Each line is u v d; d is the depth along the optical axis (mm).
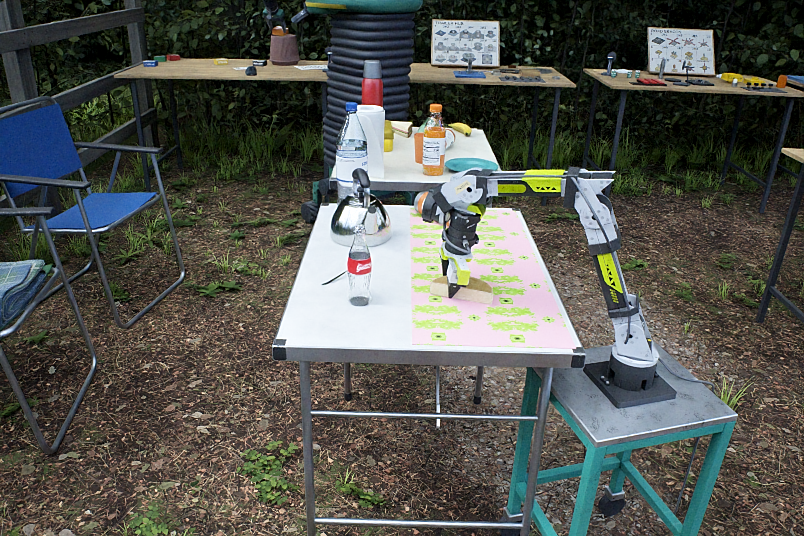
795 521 1738
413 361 1225
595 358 1450
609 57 3955
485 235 1725
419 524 1469
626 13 4947
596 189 1187
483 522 1473
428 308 1355
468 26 4112
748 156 4951
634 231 3671
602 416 1262
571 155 4820
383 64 3029
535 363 1223
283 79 3625
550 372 1301
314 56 4682
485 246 1658
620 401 1282
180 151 4502
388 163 2324
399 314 1333
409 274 1504
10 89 3018
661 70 3916
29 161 2534
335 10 2946
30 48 4491
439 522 1471
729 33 5182
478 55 4092
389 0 2882
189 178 4239
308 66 4016
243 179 4322
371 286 1444
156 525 1632
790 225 2545
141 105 4565
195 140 4862
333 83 3247
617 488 1705
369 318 1315
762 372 2401
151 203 2692
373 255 1596
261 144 4757
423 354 1217
